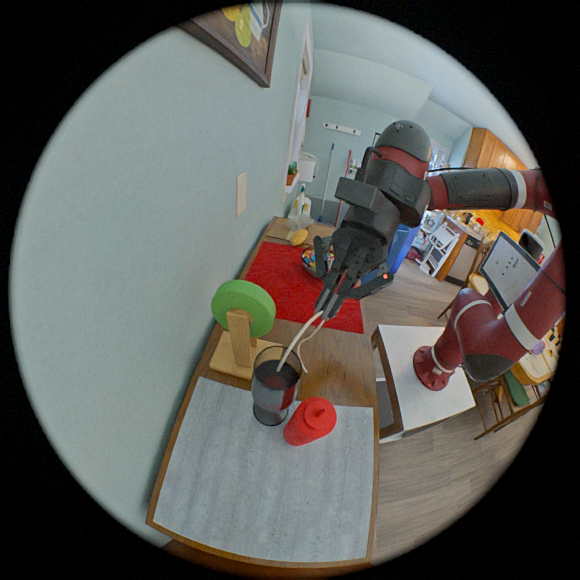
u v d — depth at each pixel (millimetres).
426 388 547
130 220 177
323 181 2497
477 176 218
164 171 209
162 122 161
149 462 215
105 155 106
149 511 140
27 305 57
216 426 305
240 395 362
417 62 697
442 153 2014
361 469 261
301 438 219
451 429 914
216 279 507
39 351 67
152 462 224
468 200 249
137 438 199
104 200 128
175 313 327
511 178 165
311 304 579
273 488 232
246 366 389
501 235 332
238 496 211
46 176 53
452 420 968
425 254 2839
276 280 640
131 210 173
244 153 476
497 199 205
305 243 840
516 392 636
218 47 148
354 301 611
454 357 472
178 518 150
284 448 293
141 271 219
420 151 187
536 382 401
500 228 2030
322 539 154
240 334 313
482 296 352
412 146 186
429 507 510
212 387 364
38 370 63
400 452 856
